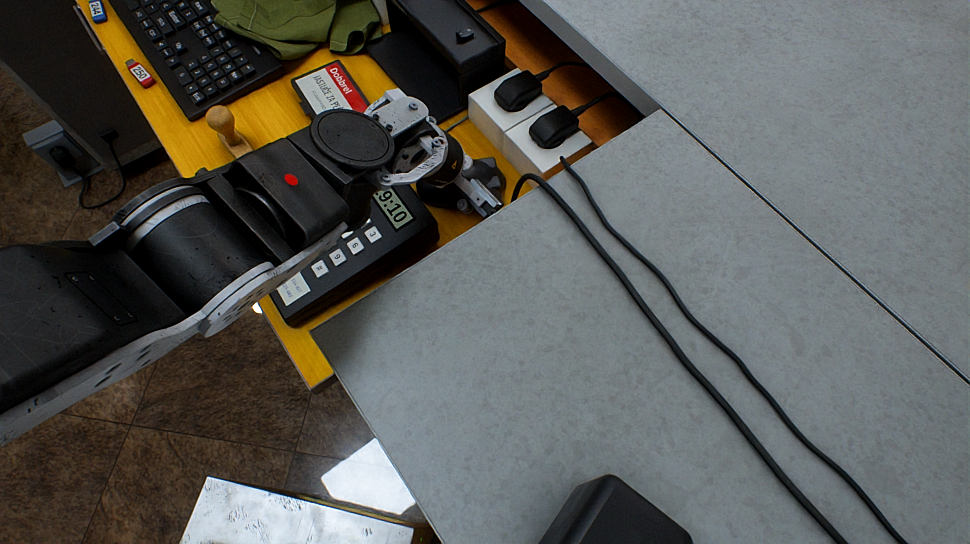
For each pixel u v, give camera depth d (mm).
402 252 617
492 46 679
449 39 683
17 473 1234
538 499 395
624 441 413
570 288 467
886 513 394
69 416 1289
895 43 598
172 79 748
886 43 598
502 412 421
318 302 593
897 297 467
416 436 413
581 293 465
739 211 503
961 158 532
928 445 415
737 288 469
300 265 381
